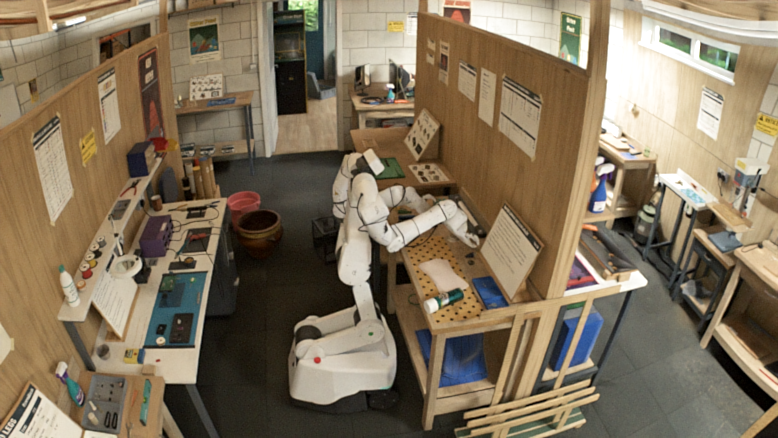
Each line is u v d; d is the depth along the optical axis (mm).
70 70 4619
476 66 2587
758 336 2452
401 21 5350
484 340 2767
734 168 2822
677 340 2879
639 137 4252
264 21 5149
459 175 3098
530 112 2018
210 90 5189
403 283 3646
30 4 1488
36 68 3874
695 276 3464
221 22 4927
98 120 2107
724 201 2774
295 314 3307
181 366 1809
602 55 1473
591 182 1745
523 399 2253
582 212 1810
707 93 3024
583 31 4937
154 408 1489
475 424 2160
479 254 2445
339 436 2394
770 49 2294
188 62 5078
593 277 2197
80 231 1857
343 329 2611
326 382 2405
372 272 3770
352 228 2152
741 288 2779
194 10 4760
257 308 3349
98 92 2072
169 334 1976
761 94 2411
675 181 3315
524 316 2044
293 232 4292
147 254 2495
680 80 3386
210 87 5189
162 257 2531
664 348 2831
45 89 4180
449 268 2348
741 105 2622
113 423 1362
